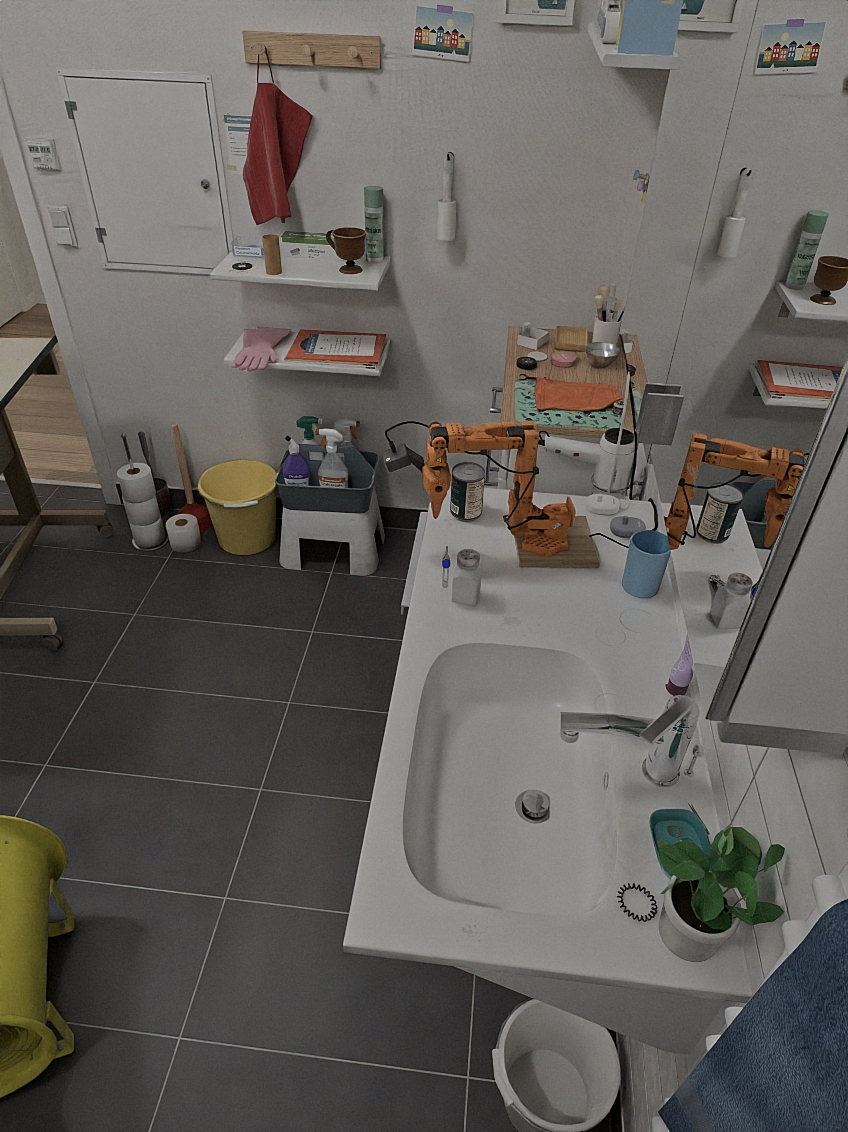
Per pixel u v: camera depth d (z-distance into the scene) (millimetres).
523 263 2303
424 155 2147
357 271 2212
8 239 4281
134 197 2300
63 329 2596
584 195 2166
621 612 1380
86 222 2370
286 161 2186
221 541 2821
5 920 1451
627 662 1286
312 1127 1498
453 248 2297
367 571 2758
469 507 1553
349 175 2201
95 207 2336
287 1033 1623
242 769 2122
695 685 1224
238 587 2697
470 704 1350
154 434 2839
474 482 1516
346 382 2617
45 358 2433
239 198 2275
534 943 927
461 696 1352
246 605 2628
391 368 2566
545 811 1203
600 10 1790
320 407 2690
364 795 2069
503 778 1249
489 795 1224
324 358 2336
